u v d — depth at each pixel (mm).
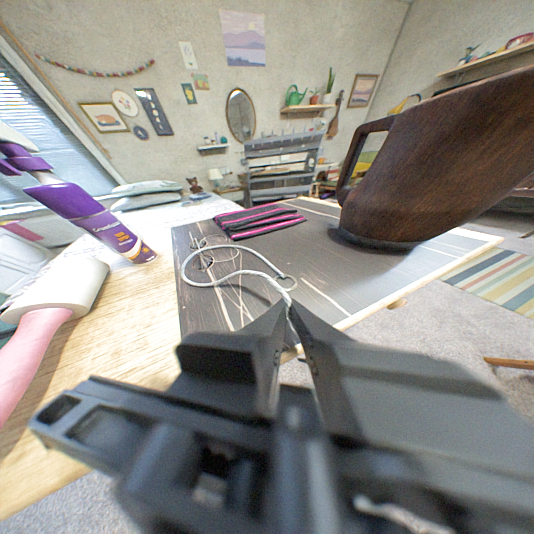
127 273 214
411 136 114
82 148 1314
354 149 174
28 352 103
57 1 857
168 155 1574
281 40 1293
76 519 408
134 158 1486
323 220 290
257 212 327
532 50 1129
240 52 1253
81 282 159
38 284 141
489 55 1216
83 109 1151
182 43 1115
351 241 209
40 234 1562
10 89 999
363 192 163
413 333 698
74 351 125
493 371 561
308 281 161
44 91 1034
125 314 152
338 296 140
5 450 82
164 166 1631
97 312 158
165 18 1019
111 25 966
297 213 338
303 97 1585
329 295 142
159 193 1507
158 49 1095
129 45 1040
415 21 1465
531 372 547
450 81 1465
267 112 1634
